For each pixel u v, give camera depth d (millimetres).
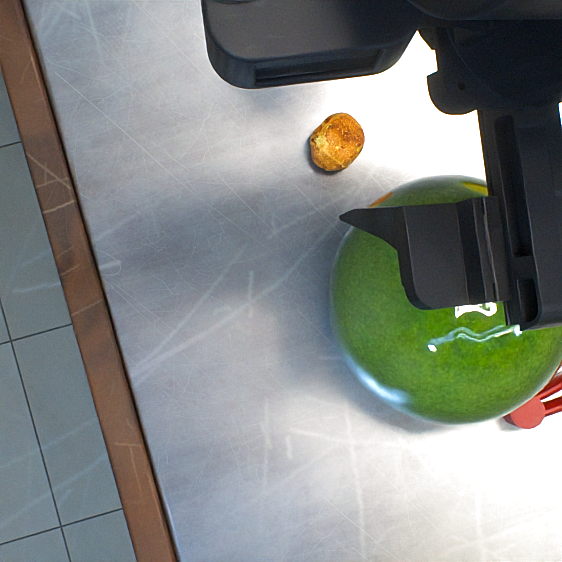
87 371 595
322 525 595
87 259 597
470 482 598
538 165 305
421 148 604
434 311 493
